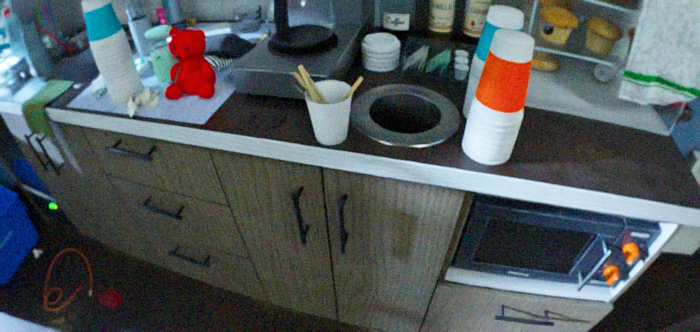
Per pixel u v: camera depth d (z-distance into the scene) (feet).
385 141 2.064
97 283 4.430
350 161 2.042
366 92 2.473
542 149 2.007
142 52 3.118
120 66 2.301
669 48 1.685
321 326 4.139
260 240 3.065
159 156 2.649
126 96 2.451
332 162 2.083
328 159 2.075
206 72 2.401
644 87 1.887
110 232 4.163
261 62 2.347
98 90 2.597
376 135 2.106
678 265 4.327
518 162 1.924
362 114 2.268
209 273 3.950
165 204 3.140
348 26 2.810
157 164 2.733
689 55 1.639
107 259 4.762
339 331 4.089
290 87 2.297
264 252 3.195
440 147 2.029
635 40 1.749
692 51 1.610
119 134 2.613
